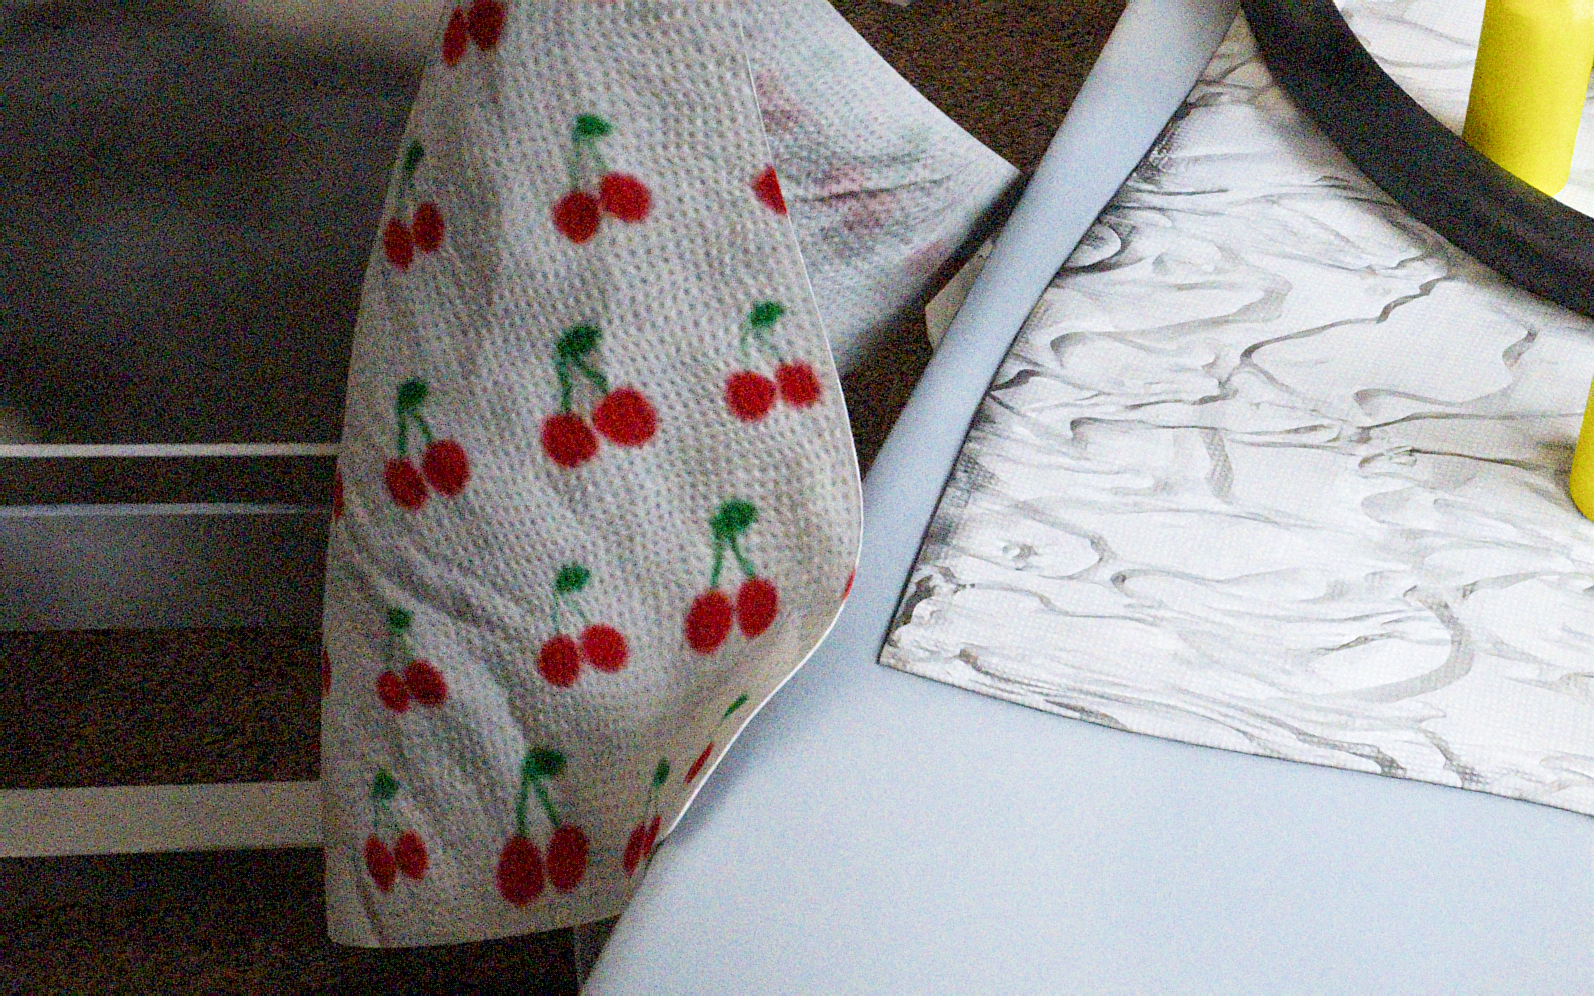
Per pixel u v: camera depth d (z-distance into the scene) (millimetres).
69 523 624
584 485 527
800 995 469
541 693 544
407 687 552
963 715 512
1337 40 626
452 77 495
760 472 520
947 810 498
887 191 597
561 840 547
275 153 677
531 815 550
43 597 636
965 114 1991
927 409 563
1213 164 620
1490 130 615
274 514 631
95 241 650
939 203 609
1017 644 523
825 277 606
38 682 1566
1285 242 606
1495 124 614
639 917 477
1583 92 615
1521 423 581
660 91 488
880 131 582
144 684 1575
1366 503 559
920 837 494
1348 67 620
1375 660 533
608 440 522
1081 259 594
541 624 540
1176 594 537
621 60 486
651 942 472
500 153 497
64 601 638
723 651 527
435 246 510
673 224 500
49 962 1454
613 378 516
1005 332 578
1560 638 543
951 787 502
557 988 1486
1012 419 560
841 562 514
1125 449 559
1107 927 487
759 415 516
